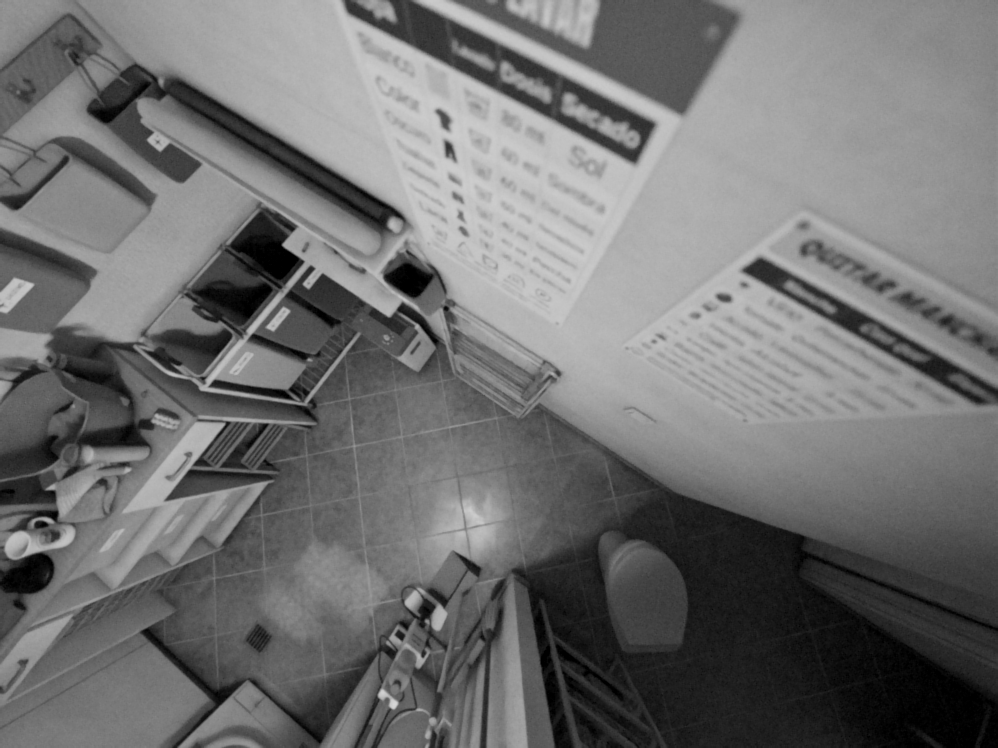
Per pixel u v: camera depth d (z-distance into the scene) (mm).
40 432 1105
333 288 1663
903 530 622
